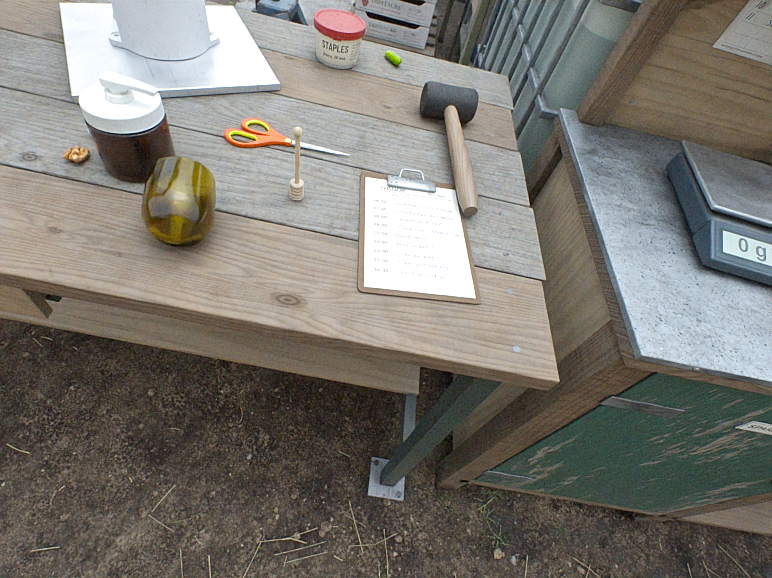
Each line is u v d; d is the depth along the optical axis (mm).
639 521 1183
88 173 544
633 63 695
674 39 682
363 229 571
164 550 955
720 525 1111
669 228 627
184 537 977
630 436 704
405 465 939
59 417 1081
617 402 604
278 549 996
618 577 1097
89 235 485
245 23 888
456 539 1080
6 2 762
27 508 955
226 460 1092
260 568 968
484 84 923
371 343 468
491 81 940
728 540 1210
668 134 809
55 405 1097
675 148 795
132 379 1173
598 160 712
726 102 750
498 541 1096
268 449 1128
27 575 886
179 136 623
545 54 980
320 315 477
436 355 474
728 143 809
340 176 636
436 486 1140
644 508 1062
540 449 807
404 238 574
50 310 606
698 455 736
